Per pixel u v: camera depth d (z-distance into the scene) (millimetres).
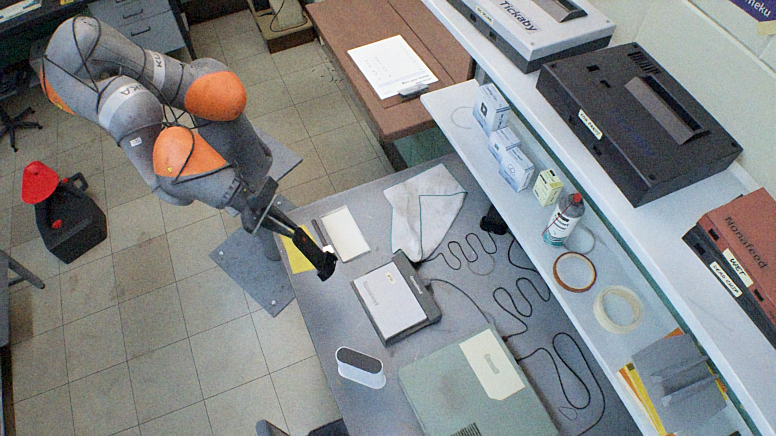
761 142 585
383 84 1436
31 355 1944
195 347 1975
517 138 1049
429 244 1302
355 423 1063
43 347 1966
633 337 854
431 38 1567
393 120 1356
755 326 492
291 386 1884
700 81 648
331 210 1385
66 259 2163
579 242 970
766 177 596
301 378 1902
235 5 3280
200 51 3083
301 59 2996
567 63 662
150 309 2071
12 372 1897
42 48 2702
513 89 706
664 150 570
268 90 2840
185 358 1948
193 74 1199
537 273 1260
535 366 1126
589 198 1026
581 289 901
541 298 1220
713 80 625
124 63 1031
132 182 2475
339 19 1638
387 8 1671
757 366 466
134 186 2459
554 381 1104
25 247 2259
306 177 2465
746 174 614
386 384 1111
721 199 591
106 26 976
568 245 966
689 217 576
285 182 2449
